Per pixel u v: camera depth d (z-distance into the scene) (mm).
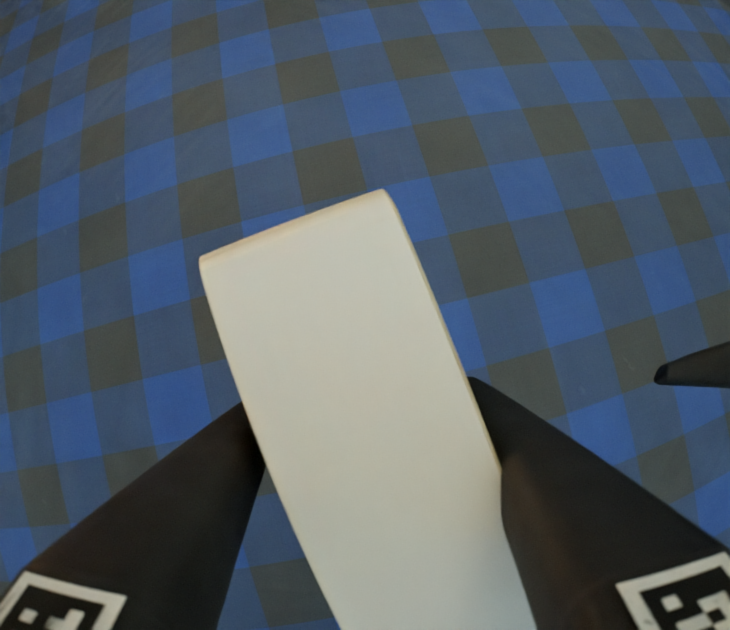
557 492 71
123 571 52
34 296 244
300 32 283
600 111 274
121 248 251
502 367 240
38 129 270
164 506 69
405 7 289
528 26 288
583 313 246
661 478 228
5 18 301
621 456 230
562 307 246
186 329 242
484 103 272
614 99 276
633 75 282
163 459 87
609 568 51
